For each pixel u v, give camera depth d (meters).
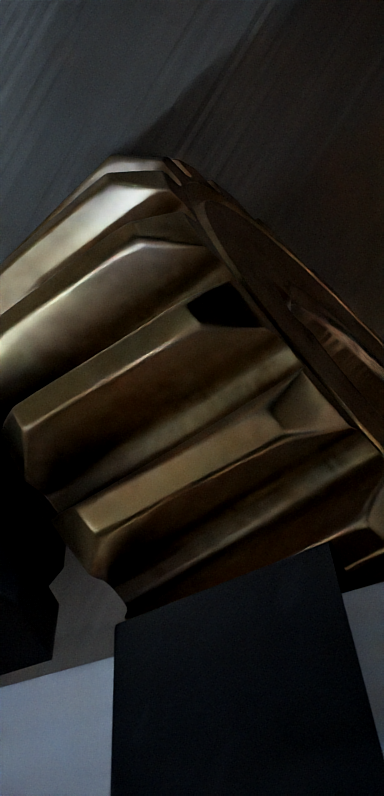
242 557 0.115
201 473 0.113
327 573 0.084
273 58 0.159
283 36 0.158
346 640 0.077
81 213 0.131
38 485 0.123
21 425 0.120
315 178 0.166
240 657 0.080
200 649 0.082
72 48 0.155
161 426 0.121
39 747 0.083
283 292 0.138
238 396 0.119
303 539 0.113
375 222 0.169
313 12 0.157
